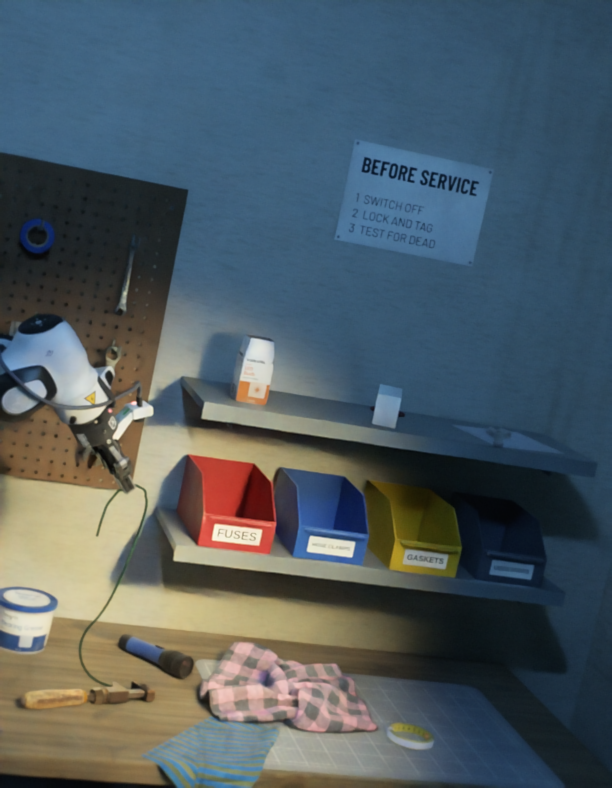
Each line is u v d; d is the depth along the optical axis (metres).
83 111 2.536
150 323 2.625
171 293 2.648
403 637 2.928
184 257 2.640
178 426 2.705
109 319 2.603
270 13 2.588
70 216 2.545
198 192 2.621
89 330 2.597
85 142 2.548
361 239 2.721
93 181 2.543
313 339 2.741
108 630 2.699
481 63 2.714
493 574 2.685
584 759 2.549
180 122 2.586
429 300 2.787
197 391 2.545
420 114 2.703
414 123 2.703
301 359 2.743
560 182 2.808
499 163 2.766
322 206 2.690
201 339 2.682
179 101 2.577
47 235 2.513
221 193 2.633
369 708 2.572
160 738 2.258
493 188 2.774
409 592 2.910
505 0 2.700
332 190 2.688
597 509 2.986
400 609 2.913
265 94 2.616
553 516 2.962
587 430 2.940
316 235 2.698
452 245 2.773
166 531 2.593
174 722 2.333
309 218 2.688
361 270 2.737
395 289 2.764
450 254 2.776
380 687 2.692
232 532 2.526
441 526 2.754
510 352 2.857
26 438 2.608
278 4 2.588
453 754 2.439
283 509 2.686
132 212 2.573
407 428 2.622
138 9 2.524
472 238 2.781
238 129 2.617
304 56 2.621
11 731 2.170
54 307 2.572
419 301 2.782
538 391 2.892
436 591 2.647
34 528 2.673
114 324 2.607
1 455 2.603
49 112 2.521
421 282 2.775
